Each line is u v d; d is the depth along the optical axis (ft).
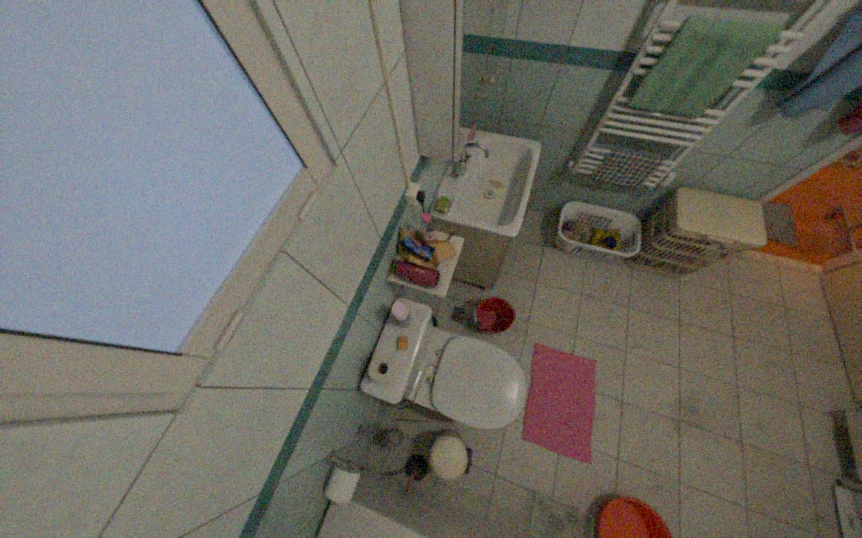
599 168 5.525
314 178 1.679
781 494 4.970
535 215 7.734
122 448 1.117
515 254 7.286
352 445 4.294
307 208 1.650
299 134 1.470
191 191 1.074
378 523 3.755
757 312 6.268
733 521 4.868
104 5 0.742
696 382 5.785
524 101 5.218
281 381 2.029
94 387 0.932
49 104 0.702
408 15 2.147
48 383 0.823
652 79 3.946
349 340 3.018
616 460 5.340
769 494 4.981
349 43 1.709
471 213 5.094
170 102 0.935
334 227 2.122
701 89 3.877
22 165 0.690
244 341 1.578
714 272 6.714
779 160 4.670
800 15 3.264
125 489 1.175
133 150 0.879
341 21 1.595
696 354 6.002
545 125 5.495
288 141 1.412
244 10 1.045
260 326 1.665
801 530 4.761
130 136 0.864
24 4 0.631
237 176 1.236
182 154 1.011
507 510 5.148
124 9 0.778
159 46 0.869
